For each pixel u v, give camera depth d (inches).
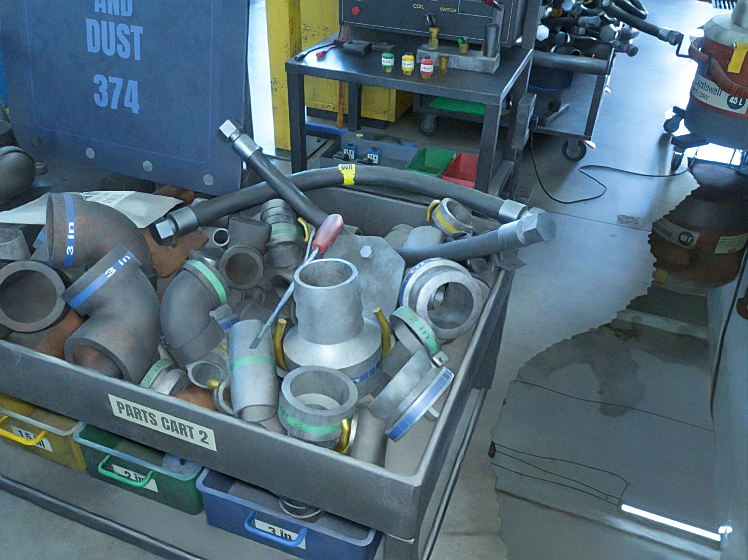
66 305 37.75
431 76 73.56
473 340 36.21
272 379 31.98
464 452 49.22
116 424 34.88
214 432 31.79
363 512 30.75
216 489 44.72
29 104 52.48
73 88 50.44
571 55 97.07
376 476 28.87
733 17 98.27
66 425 51.24
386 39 85.43
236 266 44.72
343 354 32.81
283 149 107.70
